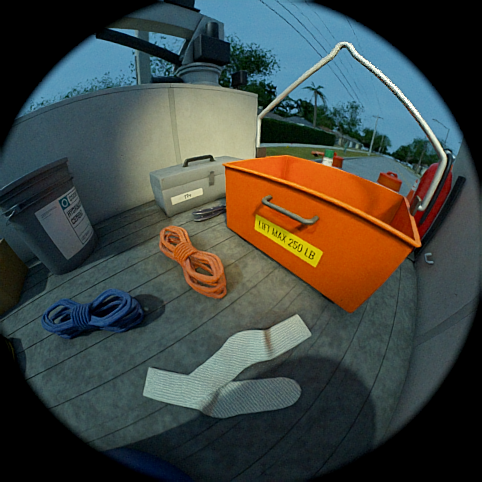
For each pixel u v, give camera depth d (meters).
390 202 0.355
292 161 0.582
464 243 0.161
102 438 0.095
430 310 0.212
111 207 0.681
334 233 0.262
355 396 0.168
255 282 0.401
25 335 0.182
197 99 0.664
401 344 0.218
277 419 0.164
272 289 0.386
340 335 0.275
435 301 0.208
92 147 0.476
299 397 0.191
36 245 0.278
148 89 0.487
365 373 0.197
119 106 0.455
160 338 0.282
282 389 0.203
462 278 0.139
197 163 0.733
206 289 0.343
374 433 0.097
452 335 0.105
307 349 0.261
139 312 0.314
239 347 0.271
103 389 0.172
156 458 0.093
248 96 0.830
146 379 0.207
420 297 0.286
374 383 0.174
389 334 0.248
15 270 0.284
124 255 0.477
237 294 0.374
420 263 0.378
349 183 0.445
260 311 0.339
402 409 0.102
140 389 0.193
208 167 0.672
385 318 0.283
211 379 0.218
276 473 0.085
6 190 0.147
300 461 0.096
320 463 0.085
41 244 0.289
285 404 0.181
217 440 0.137
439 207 0.289
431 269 0.288
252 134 1.042
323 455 0.096
